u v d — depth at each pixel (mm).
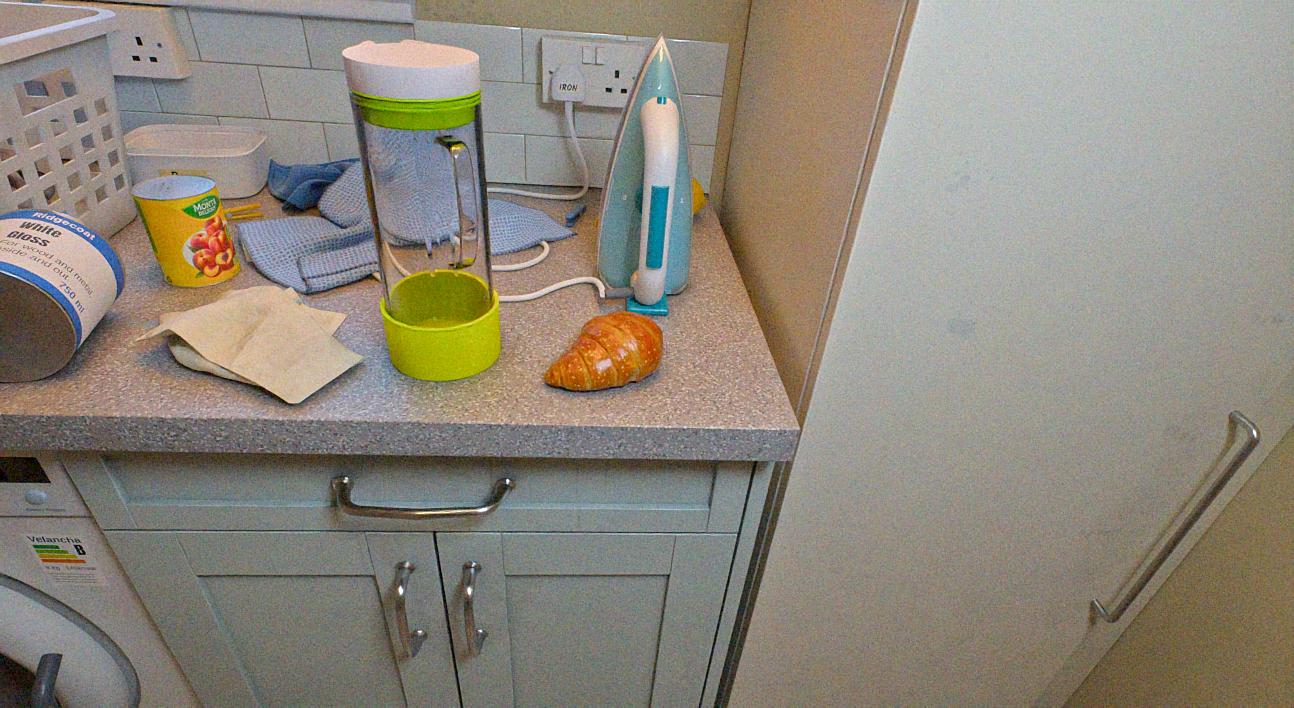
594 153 1055
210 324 598
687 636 848
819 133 645
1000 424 690
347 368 614
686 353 695
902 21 484
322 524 693
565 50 936
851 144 565
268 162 1032
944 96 495
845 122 580
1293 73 501
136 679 871
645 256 696
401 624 727
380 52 506
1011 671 974
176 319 597
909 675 963
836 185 597
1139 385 670
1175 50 486
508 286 787
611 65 950
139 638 810
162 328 589
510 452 599
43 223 592
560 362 619
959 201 544
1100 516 784
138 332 651
